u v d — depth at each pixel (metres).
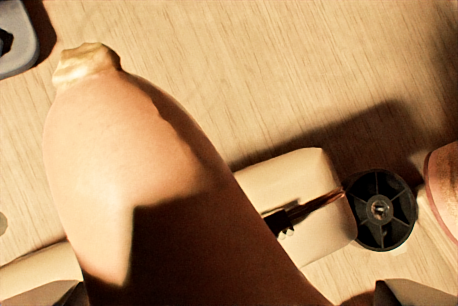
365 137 0.366
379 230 0.333
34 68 0.311
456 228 0.320
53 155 0.084
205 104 0.337
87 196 0.080
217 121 0.337
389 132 0.372
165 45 0.335
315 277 0.341
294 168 0.226
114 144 0.079
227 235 0.083
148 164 0.079
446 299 0.089
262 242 0.088
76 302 0.094
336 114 0.362
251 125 0.344
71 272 0.194
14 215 0.296
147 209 0.078
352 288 0.347
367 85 0.372
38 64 0.312
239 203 0.089
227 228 0.083
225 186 0.088
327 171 0.232
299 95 0.356
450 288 0.368
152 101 0.084
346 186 0.331
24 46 0.297
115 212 0.079
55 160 0.083
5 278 0.191
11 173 0.299
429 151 0.379
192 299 0.077
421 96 0.384
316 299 0.092
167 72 0.333
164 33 0.336
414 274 0.361
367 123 0.368
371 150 0.366
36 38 0.300
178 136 0.084
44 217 0.300
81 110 0.081
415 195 0.351
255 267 0.084
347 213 0.233
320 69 0.364
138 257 0.078
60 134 0.082
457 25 0.402
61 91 0.087
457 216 0.315
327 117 0.360
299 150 0.236
